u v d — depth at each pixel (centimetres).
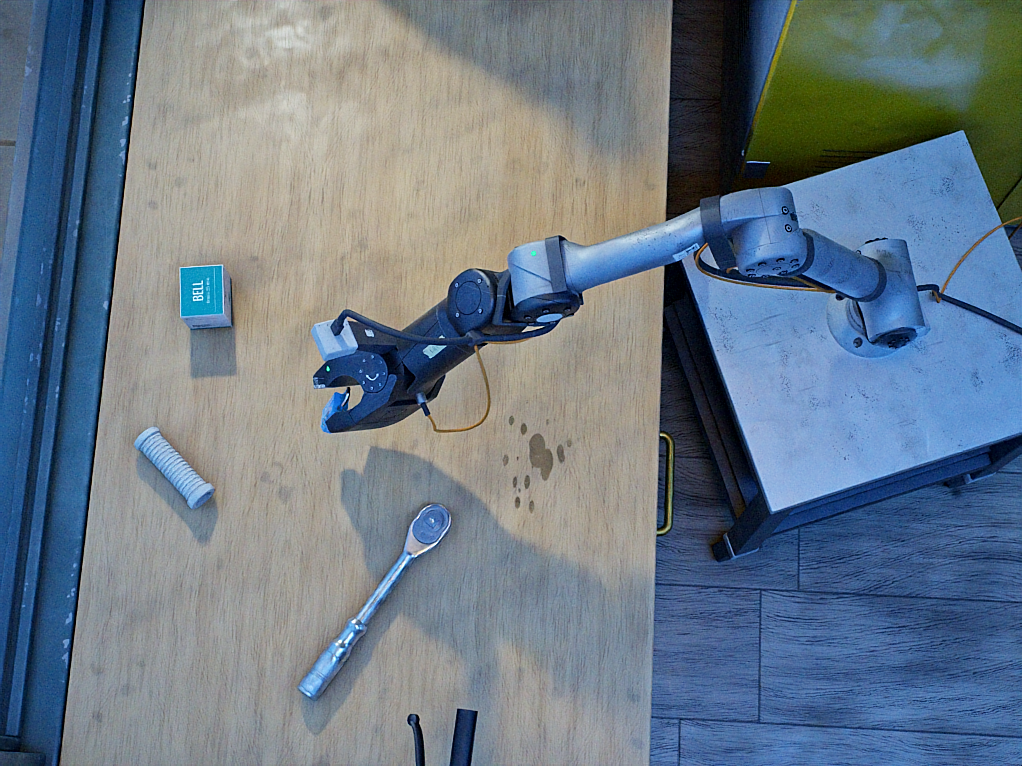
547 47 202.7
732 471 224.1
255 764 183.3
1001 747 235.8
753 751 236.2
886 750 236.0
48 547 189.4
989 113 204.8
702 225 157.5
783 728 236.9
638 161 199.1
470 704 184.4
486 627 186.4
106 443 192.1
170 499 190.4
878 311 187.4
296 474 190.9
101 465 191.5
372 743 183.6
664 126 200.0
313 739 183.8
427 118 200.8
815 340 200.8
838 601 241.0
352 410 177.8
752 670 238.9
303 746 183.7
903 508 244.0
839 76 196.5
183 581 188.2
